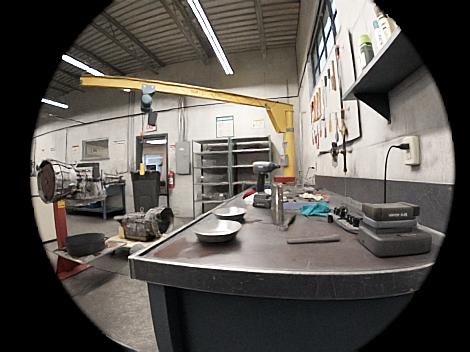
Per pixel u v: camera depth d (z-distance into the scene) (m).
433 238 0.459
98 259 2.161
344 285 0.314
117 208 4.678
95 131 5.207
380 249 0.375
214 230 0.604
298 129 4.127
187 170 4.507
